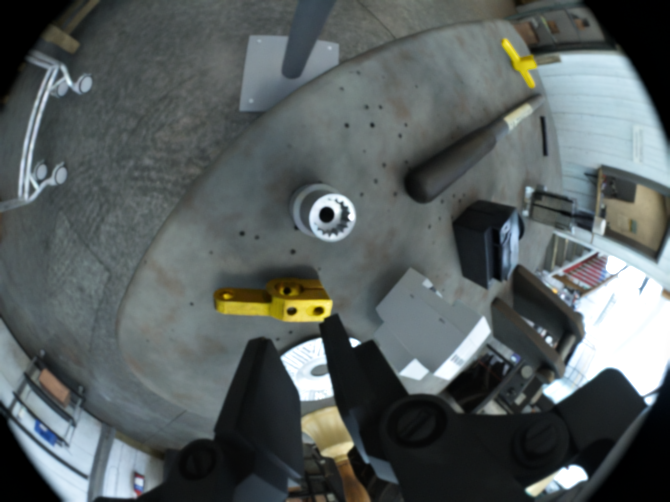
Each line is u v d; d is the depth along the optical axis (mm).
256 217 123
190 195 108
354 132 121
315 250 141
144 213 712
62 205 465
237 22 498
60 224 484
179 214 108
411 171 127
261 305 116
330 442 180
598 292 3379
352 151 125
